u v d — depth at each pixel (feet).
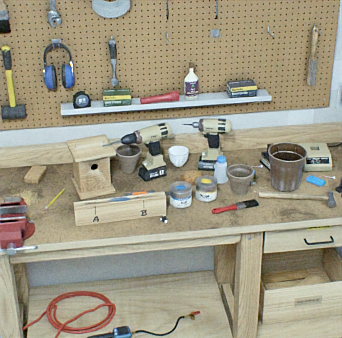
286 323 11.093
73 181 10.277
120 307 11.446
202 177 9.934
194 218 9.535
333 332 10.916
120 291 11.771
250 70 10.496
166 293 11.716
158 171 10.342
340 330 10.951
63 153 10.696
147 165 10.299
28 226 9.307
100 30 9.909
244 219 9.501
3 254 9.122
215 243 9.721
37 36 9.835
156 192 9.546
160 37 10.071
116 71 10.232
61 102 10.353
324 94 10.846
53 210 9.734
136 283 11.936
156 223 9.449
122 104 10.196
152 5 9.834
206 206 9.770
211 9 9.970
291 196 9.843
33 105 10.319
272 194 9.869
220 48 10.268
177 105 10.256
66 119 10.493
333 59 10.584
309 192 10.032
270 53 10.406
